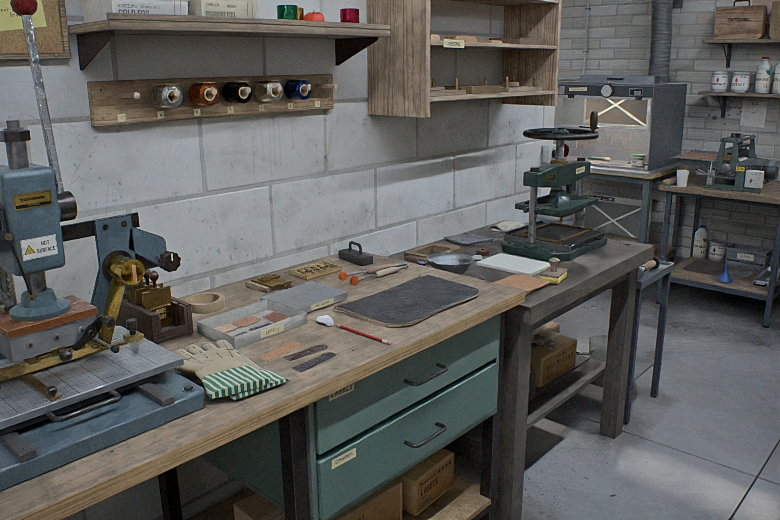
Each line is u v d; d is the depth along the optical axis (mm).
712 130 4445
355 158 2256
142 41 1642
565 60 5045
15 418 1051
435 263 2148
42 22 1448
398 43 2111
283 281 1899
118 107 1605
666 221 4127
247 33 1674
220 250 1920
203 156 1829
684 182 3986
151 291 1552
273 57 1940
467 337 1755
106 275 1306
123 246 1327
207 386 1253
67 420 1119
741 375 3264
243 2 1636
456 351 1728
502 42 2494
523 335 2000
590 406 2997
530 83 2720
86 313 1181
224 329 1585
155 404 1174
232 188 1917
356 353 1468
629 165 4417
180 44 1719
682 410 2944
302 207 2122
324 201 2187
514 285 2054
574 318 4047
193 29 1514
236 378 1279
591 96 4314
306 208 2135
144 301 1543
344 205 2257
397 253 2473
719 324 3918
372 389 1506
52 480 1011
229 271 1957
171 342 1533
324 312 1715
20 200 1080
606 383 2702
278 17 1788
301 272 2003
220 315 1624
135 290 1558
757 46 4154
